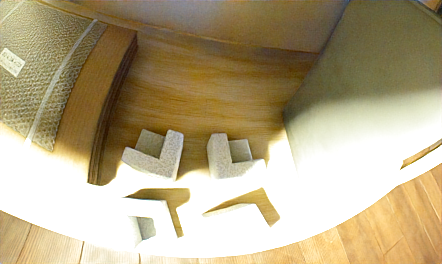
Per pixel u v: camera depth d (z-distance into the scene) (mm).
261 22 579
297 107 307
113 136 172
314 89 275
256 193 187
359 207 165
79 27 251
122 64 261
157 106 267
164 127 239
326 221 141
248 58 492
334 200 186
